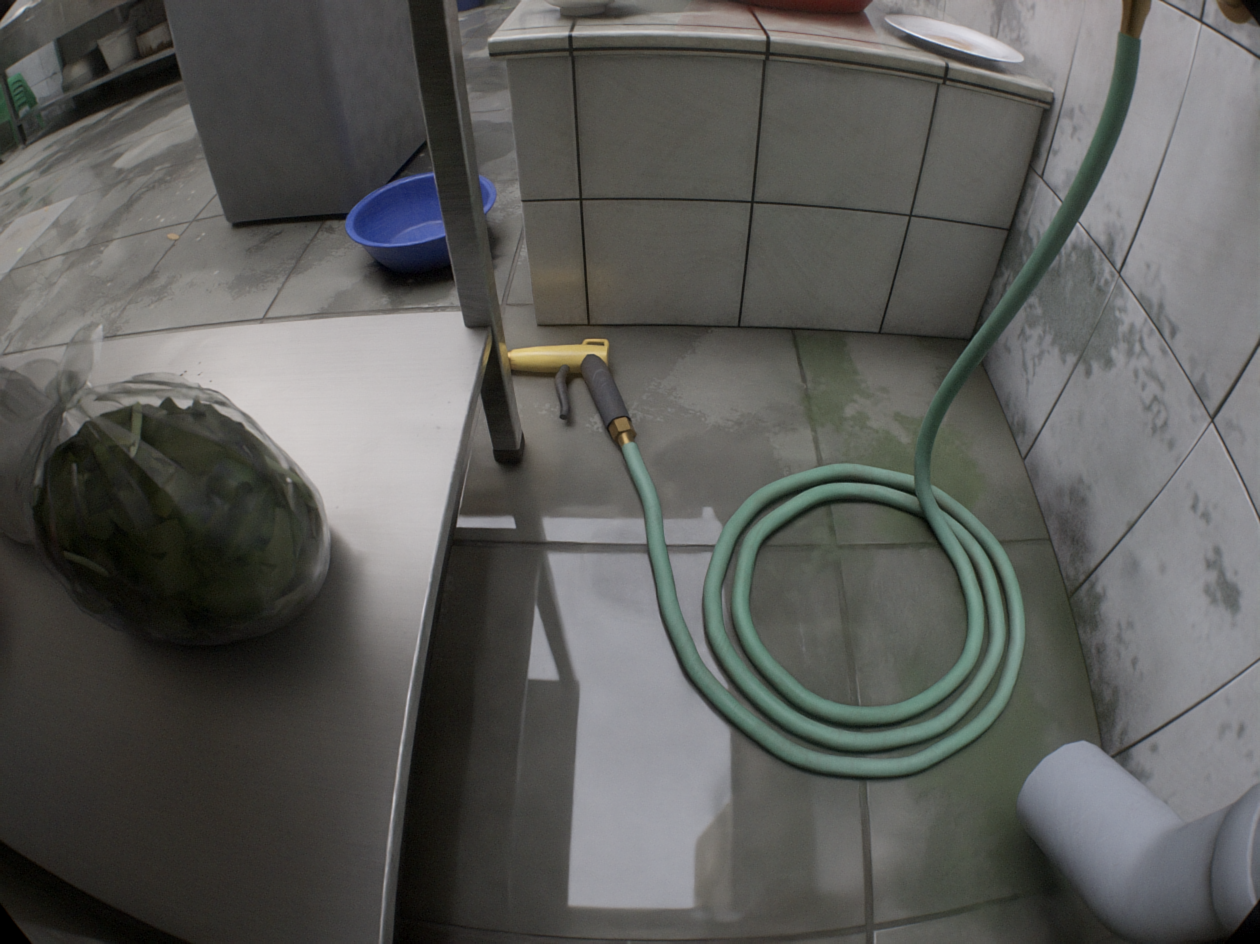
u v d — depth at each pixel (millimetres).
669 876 498
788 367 878
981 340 539
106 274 1142
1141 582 511
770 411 829
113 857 303
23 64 2269
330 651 422
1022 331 761
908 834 506
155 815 331
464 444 547
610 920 472
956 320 891
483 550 710
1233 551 379
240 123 992
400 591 453
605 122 697
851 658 627
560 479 767
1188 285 430
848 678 609
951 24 685
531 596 675
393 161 1221
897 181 732
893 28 676
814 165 727
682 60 634
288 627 432
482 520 733
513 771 560
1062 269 649
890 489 729
